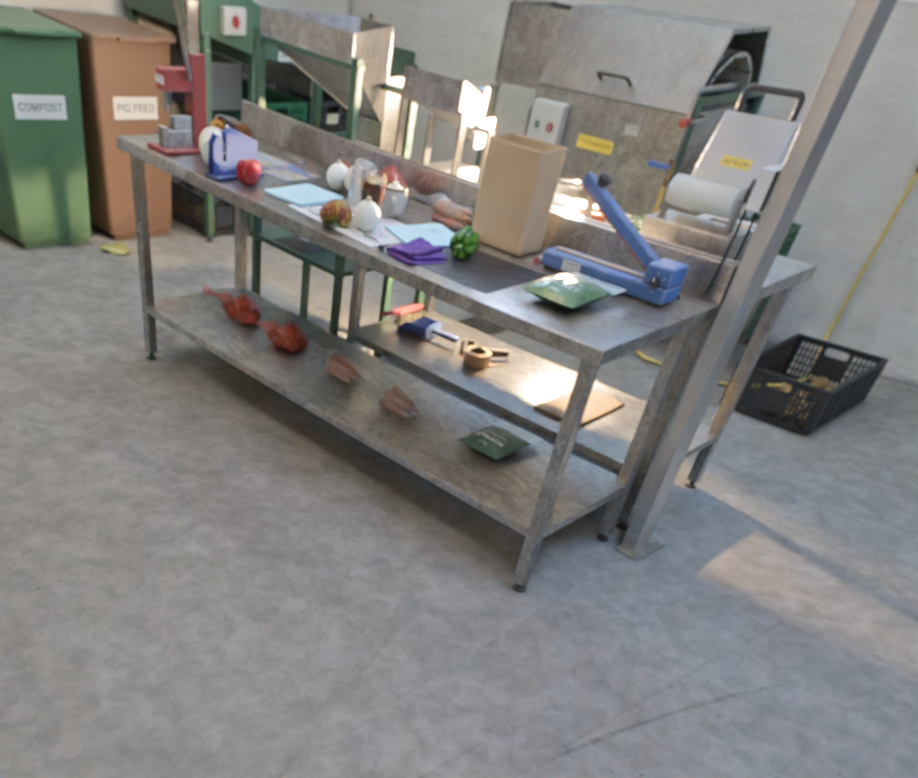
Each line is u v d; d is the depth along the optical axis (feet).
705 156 8.650
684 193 8.405
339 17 11.341
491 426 9.715
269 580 8.473
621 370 13.879
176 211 17.303
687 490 10.905
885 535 10.442
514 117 17.314
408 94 10.183
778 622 8.846
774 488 11.149
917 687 8.257
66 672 7.150
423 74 9.958
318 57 10.623
